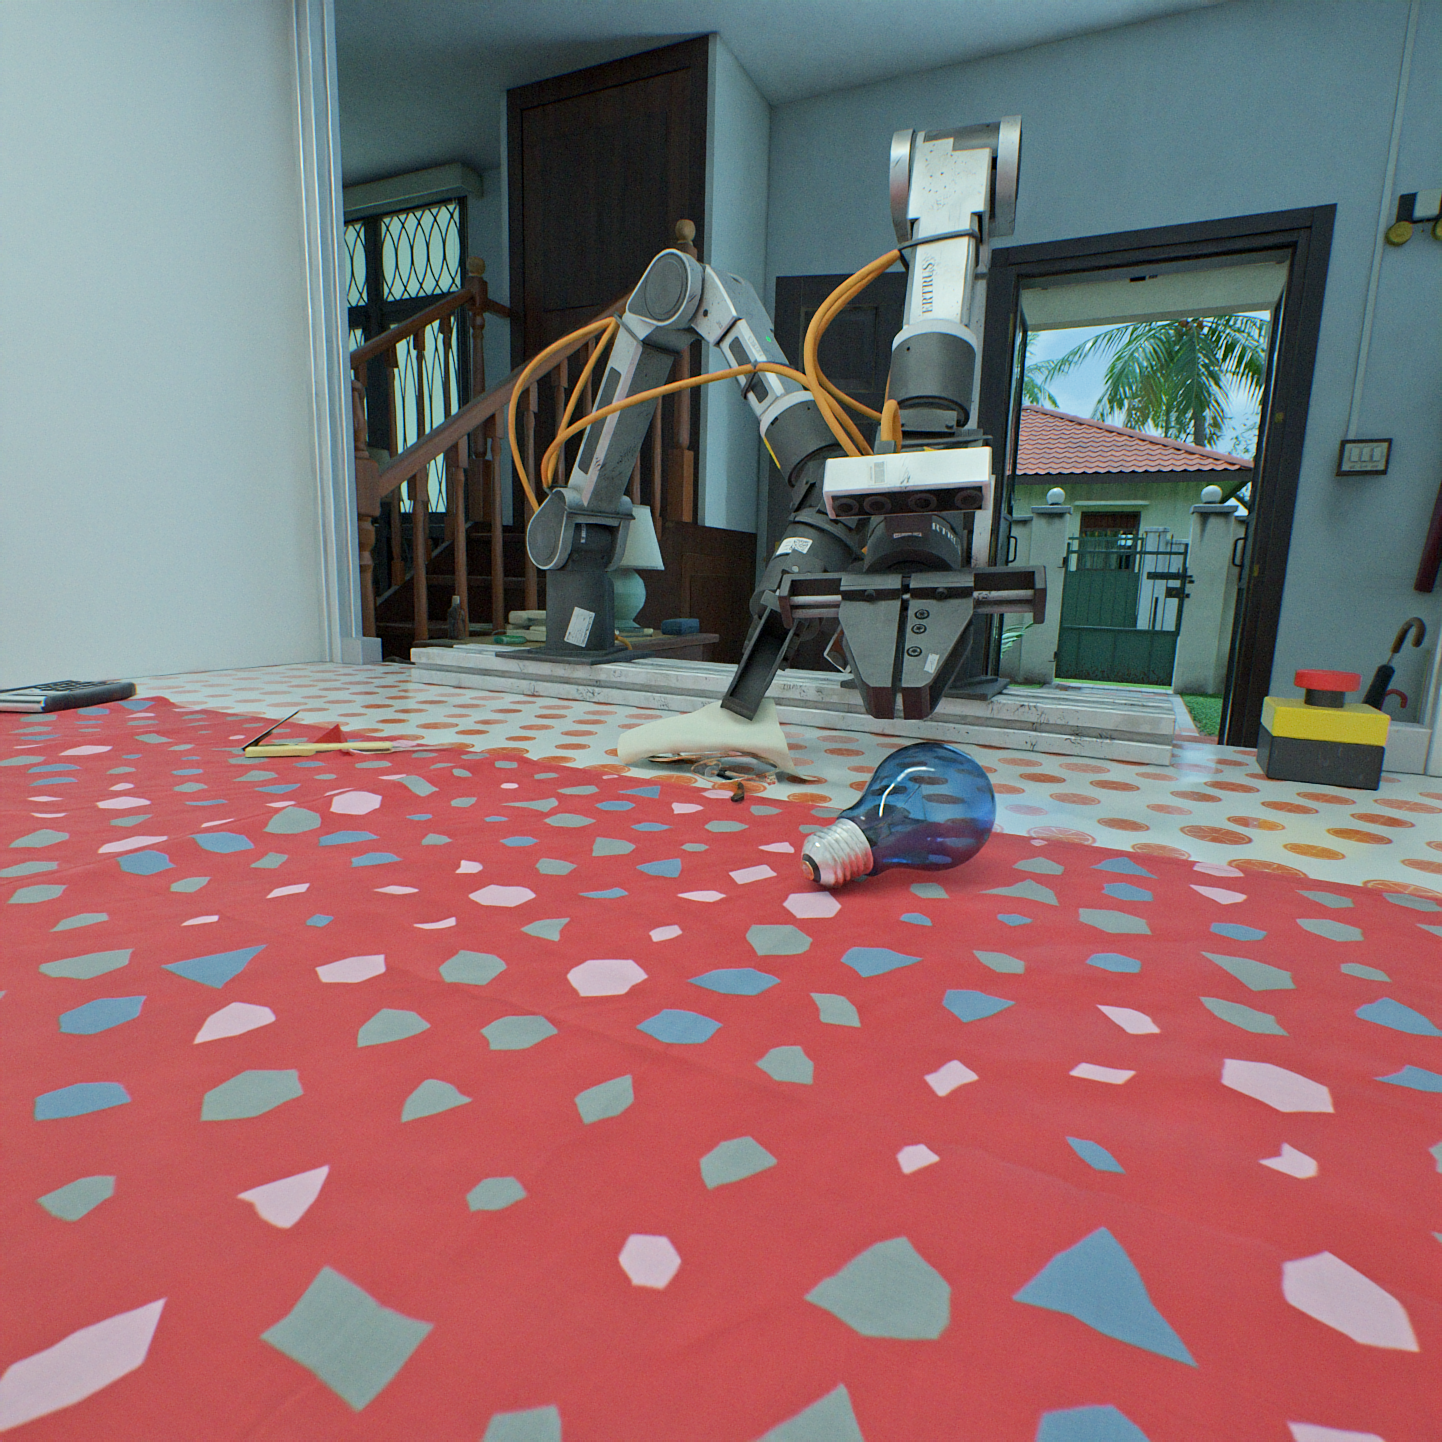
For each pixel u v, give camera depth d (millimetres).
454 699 877
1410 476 2745
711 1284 161
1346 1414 139
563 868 385
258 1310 153
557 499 864
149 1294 155
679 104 3104
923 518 474
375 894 348
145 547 961
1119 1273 166
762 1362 146
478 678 949
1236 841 460
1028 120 3072
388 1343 147
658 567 2343
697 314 739
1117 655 7512
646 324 785
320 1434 131
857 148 3342
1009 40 3004
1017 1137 207
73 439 887
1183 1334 153
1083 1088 228
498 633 2273
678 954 301
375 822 445
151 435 955
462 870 378
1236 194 2838
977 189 582
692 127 3087
